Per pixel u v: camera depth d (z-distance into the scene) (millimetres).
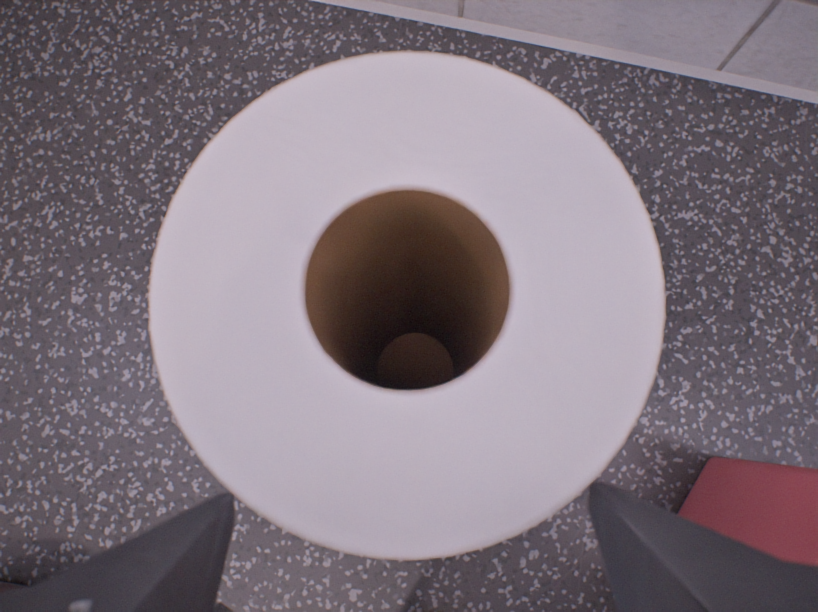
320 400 124
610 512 120
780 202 368
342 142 133
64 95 375
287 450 122
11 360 348
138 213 363
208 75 378
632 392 125
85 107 374
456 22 382
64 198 364
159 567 96
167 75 378
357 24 384
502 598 330
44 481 338
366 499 121
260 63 380
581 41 378
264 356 125
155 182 366
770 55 352
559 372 125
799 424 346
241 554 333
